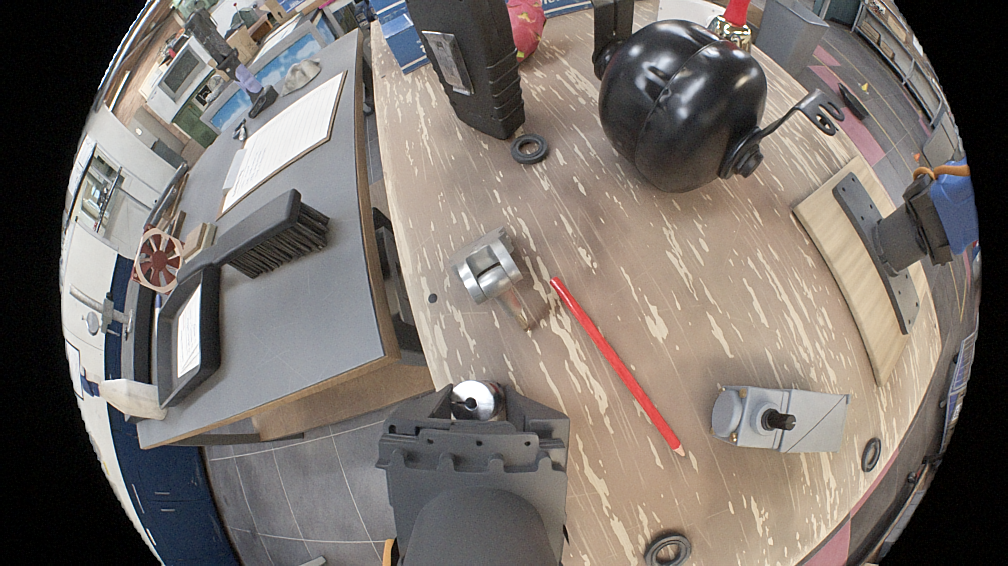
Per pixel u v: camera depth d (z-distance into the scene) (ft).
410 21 1.054
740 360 0.615
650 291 0.718
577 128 0.934
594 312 0.726
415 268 0.849
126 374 0.796
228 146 1.545
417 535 0.240
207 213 1.264
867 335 0.496
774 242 0.693
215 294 0.931
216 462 3.239
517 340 0.733
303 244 0.879
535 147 0.930
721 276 0.696
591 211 0.819
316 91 1.363
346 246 0.885
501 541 0.218
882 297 0.508
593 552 0.515
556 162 0.895
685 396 0.617
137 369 0.820
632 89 0.528
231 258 0.758
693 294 0.695
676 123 0.487
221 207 1.204
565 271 0.773
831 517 0.349
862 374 0.489
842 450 0.432
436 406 0.460
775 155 0.786
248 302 0.905
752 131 0.482
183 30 4.704
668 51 0.450
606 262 0.763
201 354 0.723
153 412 0.707
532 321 0.743
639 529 0.519
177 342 0.946
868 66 4.200
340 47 1.624
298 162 1.131
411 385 2.470
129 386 0.558
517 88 0.787
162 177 6.473
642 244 0.763
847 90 3.576
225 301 0.943
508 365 0.716
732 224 0.736
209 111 2.993
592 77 1.024
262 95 1.432
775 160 0.780
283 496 2.936
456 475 0.322
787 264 0.664
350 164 1.027
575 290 0.752
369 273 0.850
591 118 0.942
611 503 0.558
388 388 2.490
